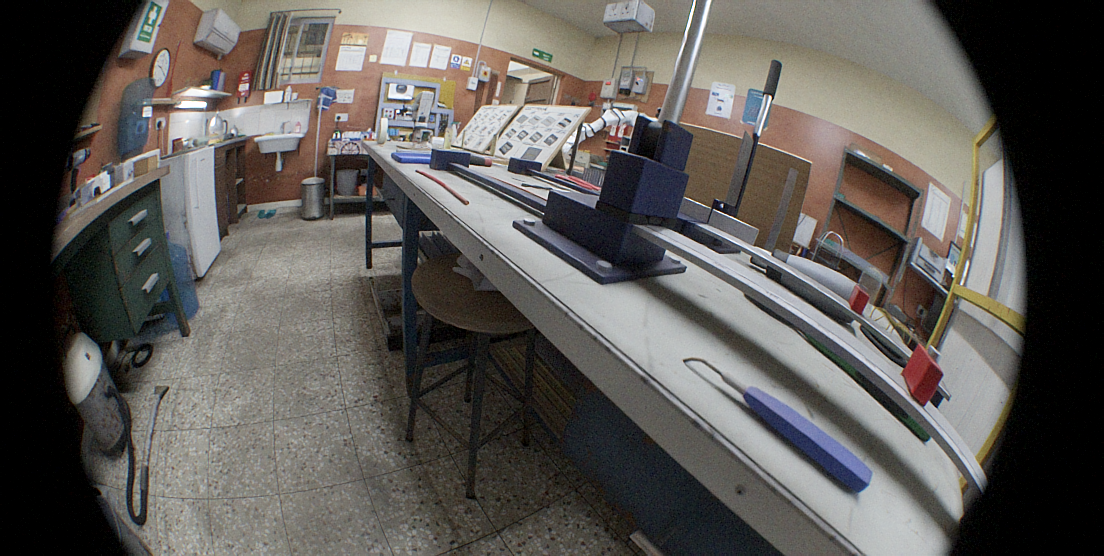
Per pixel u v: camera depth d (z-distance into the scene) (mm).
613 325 202
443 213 377
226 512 373
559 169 1406
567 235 335
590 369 194
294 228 2165
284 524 466
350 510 606
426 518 669
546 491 840
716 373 172
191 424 515
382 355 1212
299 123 2221
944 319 291
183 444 431
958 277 232
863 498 72
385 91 2637
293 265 1646
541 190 662
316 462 692
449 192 469
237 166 1985
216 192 1387
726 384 163
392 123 2779
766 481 99
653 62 3036
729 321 250
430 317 683
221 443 549
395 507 669
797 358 211
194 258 1067
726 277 207
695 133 744
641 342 190
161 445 347
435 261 697
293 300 1345
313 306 1357
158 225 536
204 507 327
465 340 1446
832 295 302
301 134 2120
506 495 802
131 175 289
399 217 824
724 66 2342
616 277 265
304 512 533
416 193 478
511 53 3212
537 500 805
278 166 2177
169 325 771
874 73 985
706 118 2709
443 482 792
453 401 1099
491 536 668
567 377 1033
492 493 798
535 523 731
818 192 1914
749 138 480
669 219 307
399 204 816
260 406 759
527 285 241
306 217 2364
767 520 94
